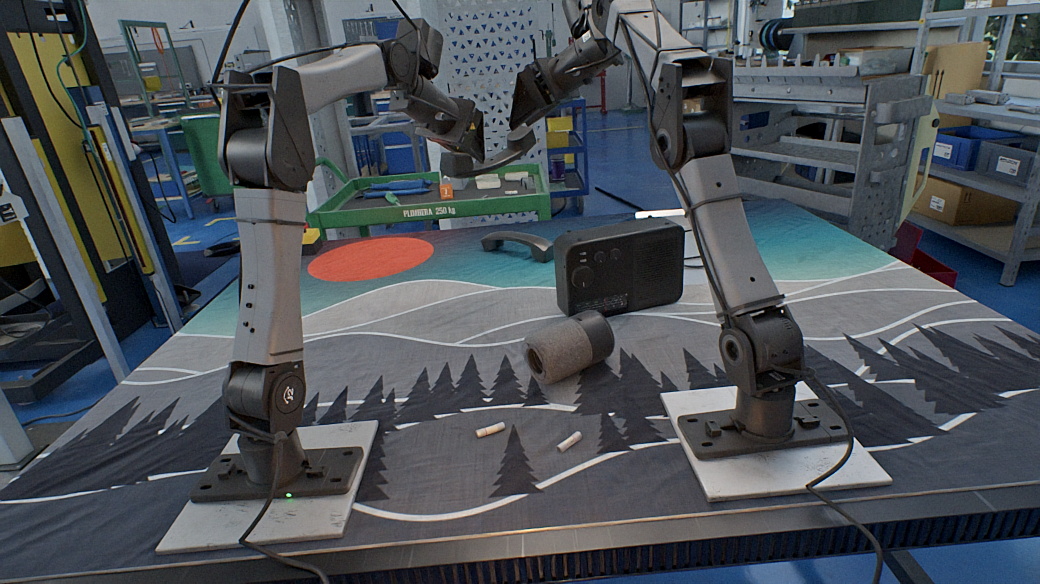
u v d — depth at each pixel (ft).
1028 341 2.752
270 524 2.025
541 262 4.266
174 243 15.245
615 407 2.540
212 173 17.533
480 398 2.693
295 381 2.122
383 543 1.944
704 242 2.219
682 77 2.195
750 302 2.087
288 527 2.005
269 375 2.037
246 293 2.088
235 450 2.436
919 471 2.039
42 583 1.916
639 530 1.913
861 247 4.035
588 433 2.388
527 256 4.435
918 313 3.094
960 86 10.893
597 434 2.378
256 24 32.322
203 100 31.567
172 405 2.863
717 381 2.660
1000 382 2.475
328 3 31.961
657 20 2.267
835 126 11.737
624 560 1.901
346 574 1.853
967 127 10.861
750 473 2.060
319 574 1.840
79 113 8.478
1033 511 1.881
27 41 8.383
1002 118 8.740
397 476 2.242
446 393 2.757
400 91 2.786
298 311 2.129
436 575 1.877
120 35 31.151
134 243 8.214
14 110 8.054
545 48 33.145
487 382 2.817
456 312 3.598
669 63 2.142
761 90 7.744
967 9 9.709
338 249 5.001
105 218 9.640
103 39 32.477
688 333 3.102
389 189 6.507
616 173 18.576
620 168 19.222
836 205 7.193
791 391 2.137
